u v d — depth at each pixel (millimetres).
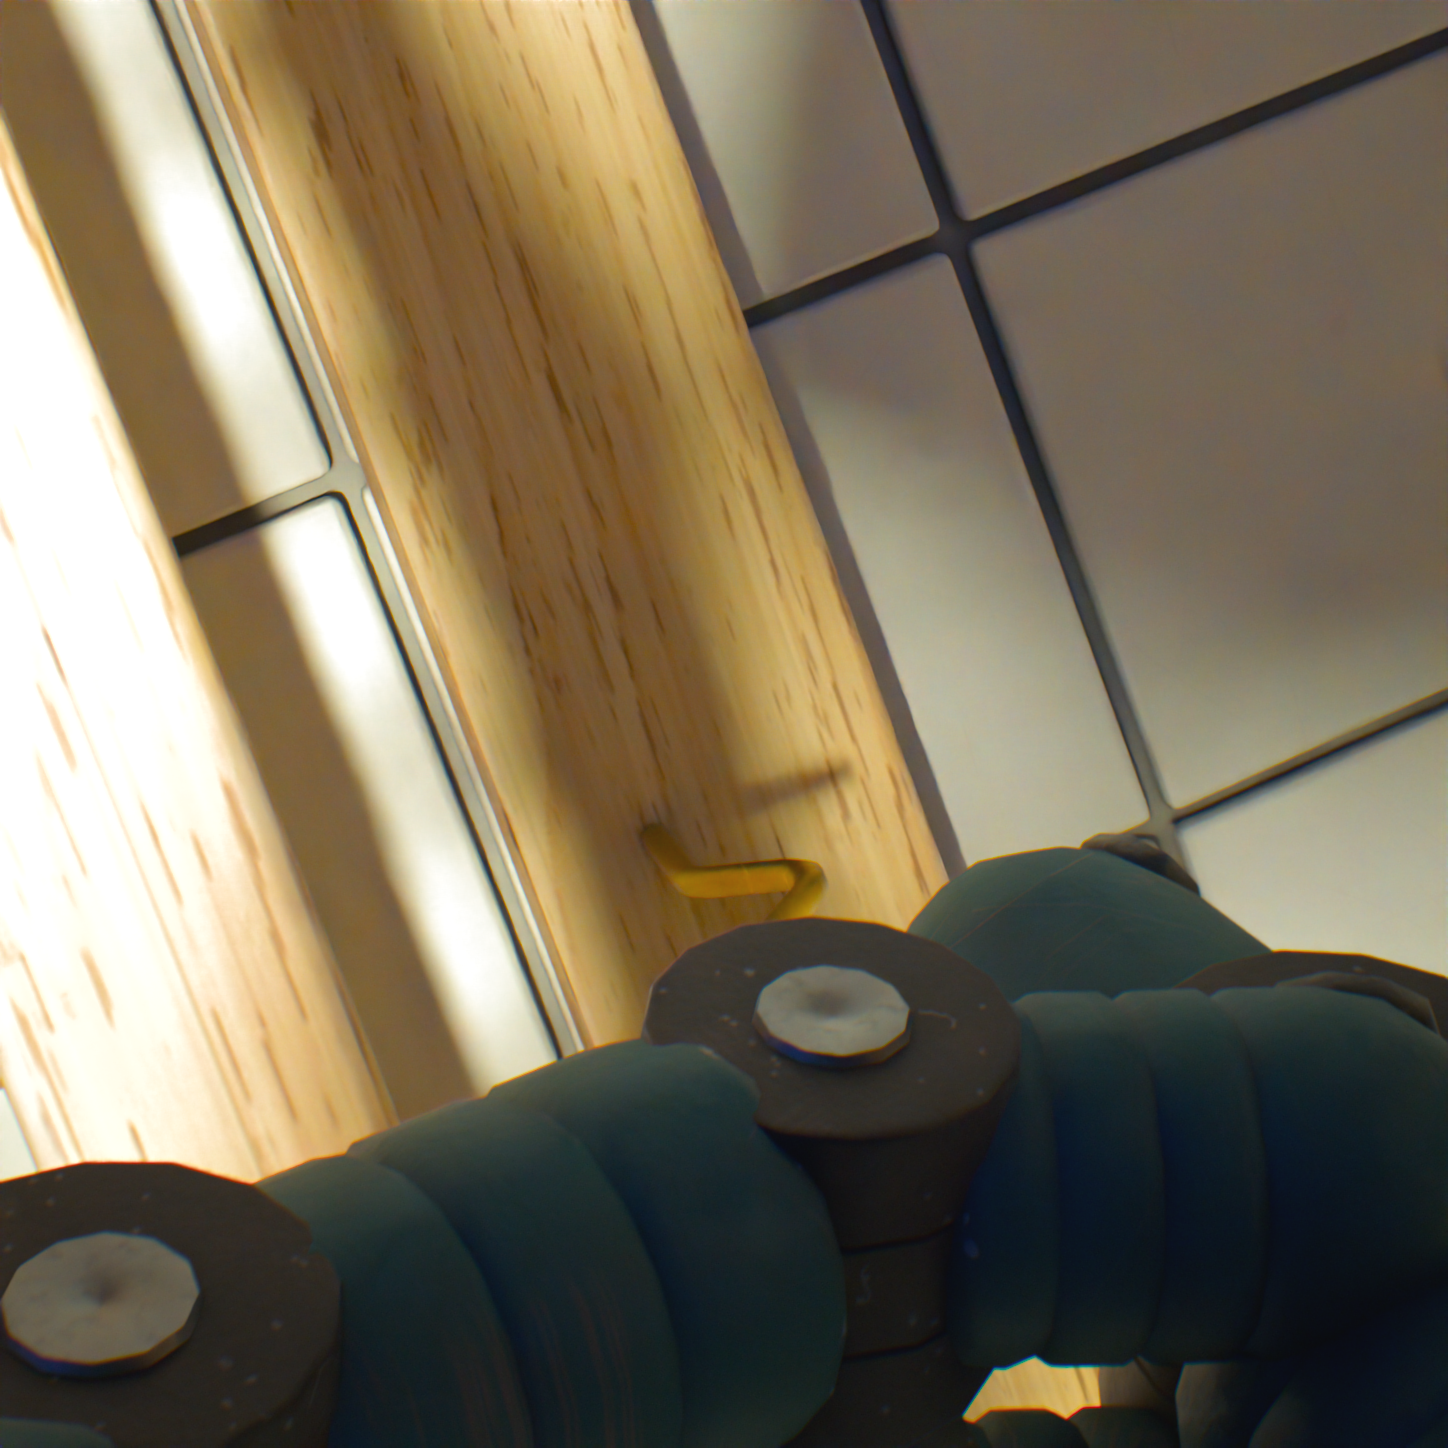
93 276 472
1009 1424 146
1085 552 509
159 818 252
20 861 250
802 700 477
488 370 464
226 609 479
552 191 465
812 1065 131
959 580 504
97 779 251
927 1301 131
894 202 498
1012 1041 133
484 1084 491
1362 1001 139
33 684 249
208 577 478
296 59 456
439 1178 123
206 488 478
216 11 453
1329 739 520
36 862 250
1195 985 154
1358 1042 135
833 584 477
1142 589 511
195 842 253
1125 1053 134
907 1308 130
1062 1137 131
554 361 466
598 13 465
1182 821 518
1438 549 522
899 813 481
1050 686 508
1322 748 525
